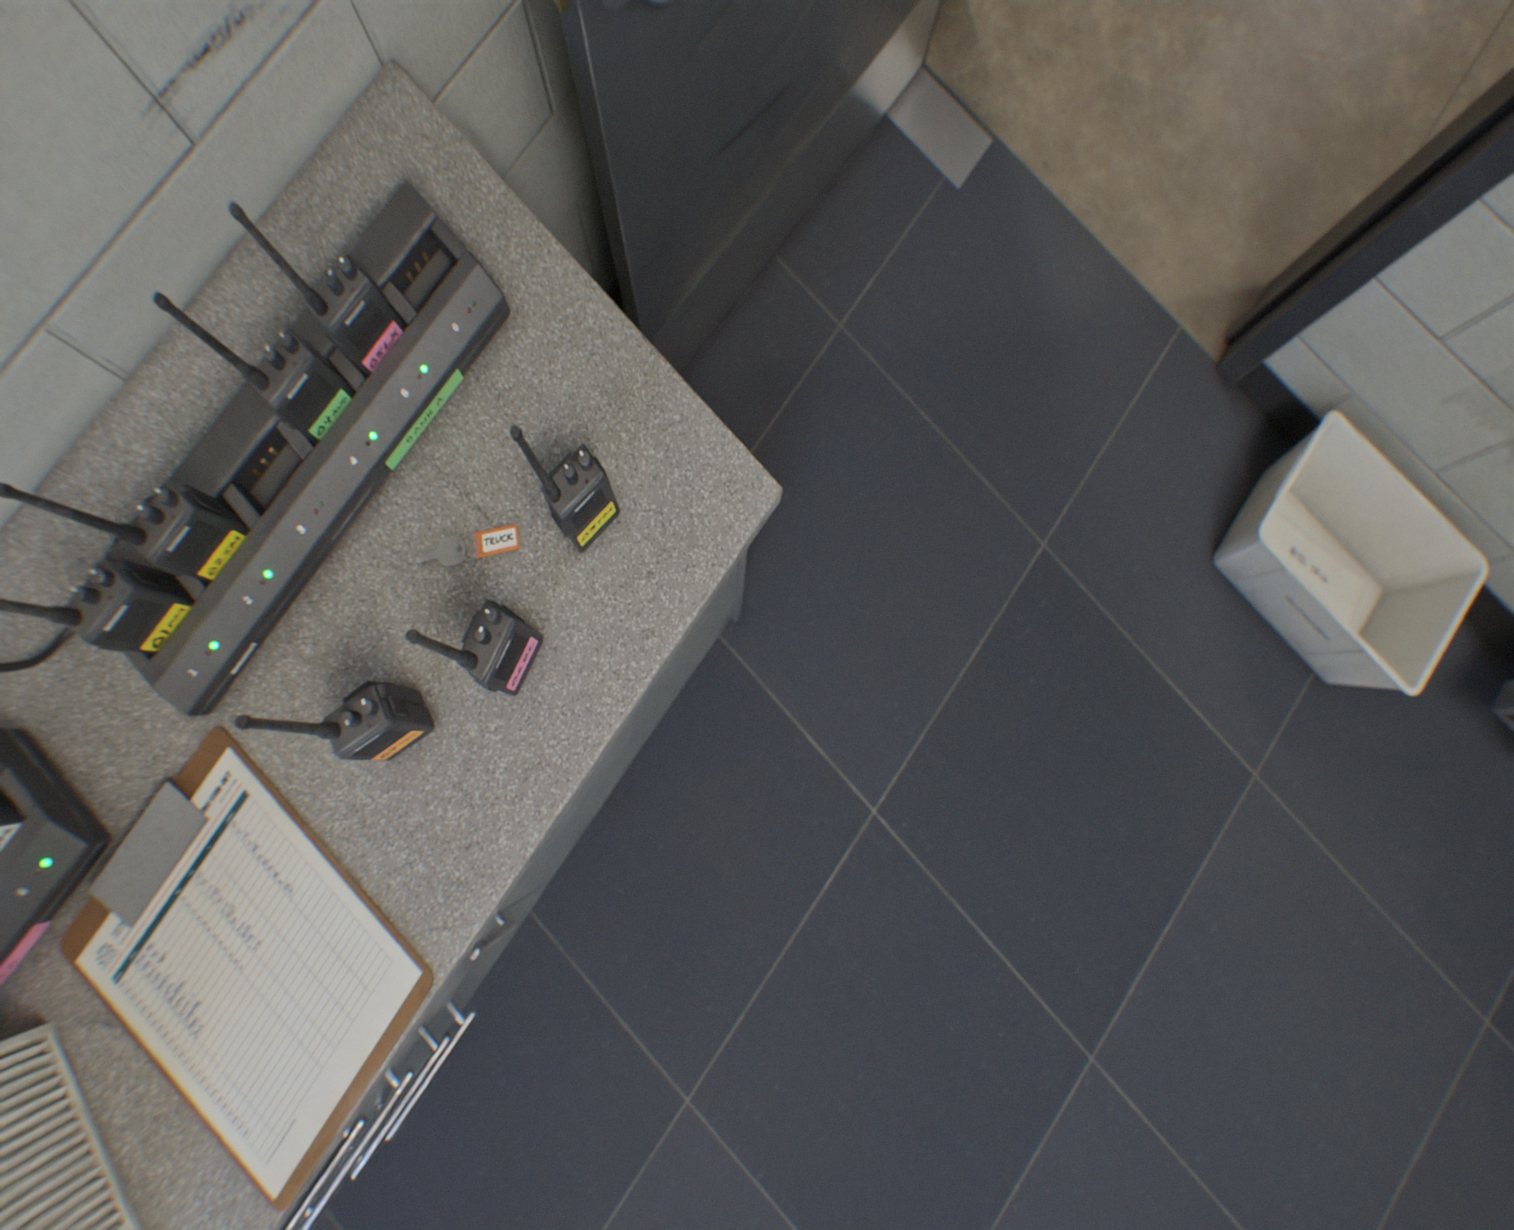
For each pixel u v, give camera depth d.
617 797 1.741
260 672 0.858
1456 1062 1.707
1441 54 2.004
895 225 1.918
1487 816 1.773
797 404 1.858
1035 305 1.900
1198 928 1.730
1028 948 1.719
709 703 1.770
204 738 0.845
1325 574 1.822
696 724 1.764
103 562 0.718
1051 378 1.878
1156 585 1.822
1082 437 1.862
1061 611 1.811
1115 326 1.898
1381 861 1.756
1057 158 1.949
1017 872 1.738
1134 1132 1.676
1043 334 1.891
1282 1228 1.659
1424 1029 1.714
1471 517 1.655
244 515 0.816
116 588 0.717
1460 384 1.494
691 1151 1.655
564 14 0.900
